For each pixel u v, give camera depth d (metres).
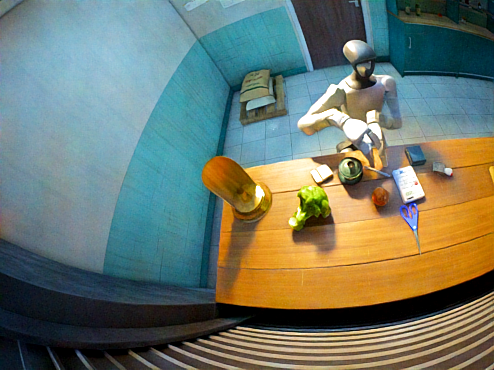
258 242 0.804
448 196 0.530
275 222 0.812
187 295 0.899
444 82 1.521
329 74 2.344
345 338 0.493
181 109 1.783
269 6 1.656
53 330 0.163
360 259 0.616
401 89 1.787
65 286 0.301
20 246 0.430
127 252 1.092
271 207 0.848
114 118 1.081
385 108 1.790
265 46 2.214
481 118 1.124
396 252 0.565
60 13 0.425
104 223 0.972
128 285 0.764
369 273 0.581
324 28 1.852
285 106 2.378
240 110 2.525
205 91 2.217
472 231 0.423
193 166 1.897
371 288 0.555
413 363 0.197
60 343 0.147
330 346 0.451
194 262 1.708
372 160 0.669
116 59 1.029
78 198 0.821
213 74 2.435
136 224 1.205
